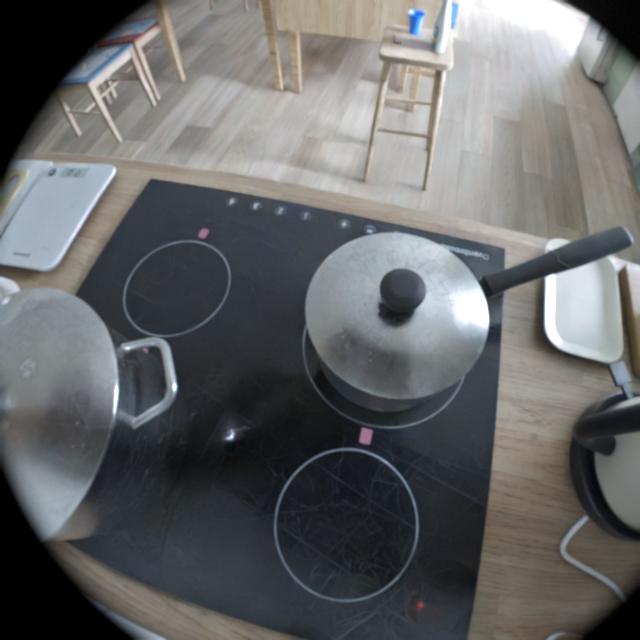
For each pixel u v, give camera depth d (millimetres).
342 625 294
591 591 312
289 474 352
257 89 2125
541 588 316
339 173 1803
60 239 454
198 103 2052
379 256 343
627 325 449
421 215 516
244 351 407
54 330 236
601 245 336
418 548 327
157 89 2130
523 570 324
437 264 344
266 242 475
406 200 1739
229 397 383
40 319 239
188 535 321
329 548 324
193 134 1913
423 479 356
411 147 1918
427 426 379
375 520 337
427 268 338
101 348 242
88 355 235
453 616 300
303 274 456
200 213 494
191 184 519
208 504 335
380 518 338
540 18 3031
